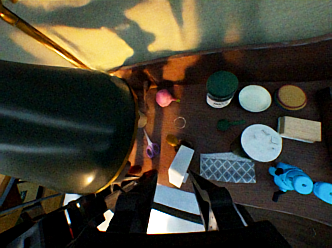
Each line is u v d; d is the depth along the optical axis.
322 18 0.170
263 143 0.193
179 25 0.237
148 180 0.127
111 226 0.068
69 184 0.079
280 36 0.209
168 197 0.896
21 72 0.057
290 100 0.271
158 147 0.405
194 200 0.819
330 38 0.175
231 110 0.351
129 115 0.101
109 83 0.099
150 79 0.427
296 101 0.265
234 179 0.292
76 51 0.346
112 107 0.089
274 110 0.301
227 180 0.297
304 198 0.223
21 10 0.222
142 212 0.107
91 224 0.136
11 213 0.756
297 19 0.175
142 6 0.203
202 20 0.217
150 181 0.124
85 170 0.078
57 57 0.378
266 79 0.320
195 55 0.287
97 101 0.083
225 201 0.076
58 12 0.218
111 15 0.225
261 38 0.225
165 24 0.239
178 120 0.413
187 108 0.412
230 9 0.184
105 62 0.399
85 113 0.075
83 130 0.073
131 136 0.101
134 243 0.057
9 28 0.269
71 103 0.070
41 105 0.059
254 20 0.193
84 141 0.074
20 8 0.219
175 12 0.209
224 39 0.252
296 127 0.245
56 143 0.064
